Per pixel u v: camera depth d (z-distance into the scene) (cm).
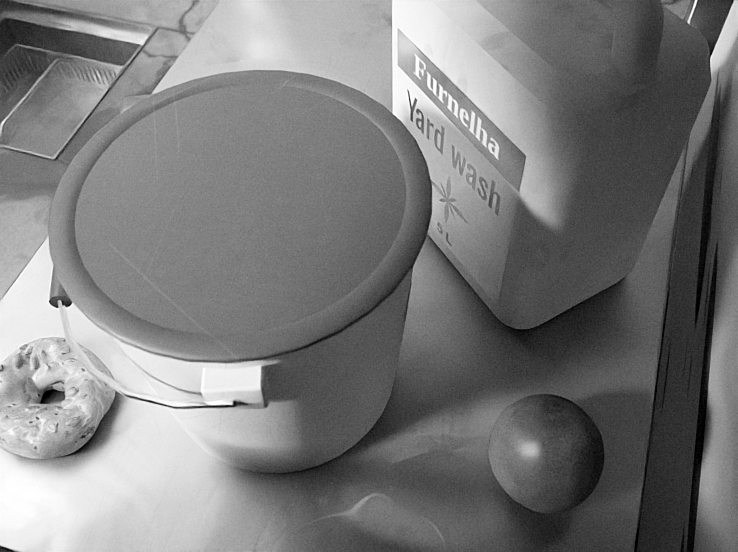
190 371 38.5
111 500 51.9
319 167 42.8
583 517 50.3
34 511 51.7
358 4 83.8
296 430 46.0
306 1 84.4
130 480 52.7
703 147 89.1
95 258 39.5
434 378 56.6
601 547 49.1
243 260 39.1
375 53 78.8
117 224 40.8
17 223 96.6
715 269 67.2
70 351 55.6
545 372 56.6
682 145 48.7
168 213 41.1
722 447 52.4
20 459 53.9
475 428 54.2
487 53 44.5
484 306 60.2
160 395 46.4
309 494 51.7
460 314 59.8
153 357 38.5
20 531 50.9
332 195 41.5
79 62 125.0
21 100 116.1
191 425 48.0
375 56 78.5
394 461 52.9
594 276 56.4
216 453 51.6
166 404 38.2
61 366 55.3
